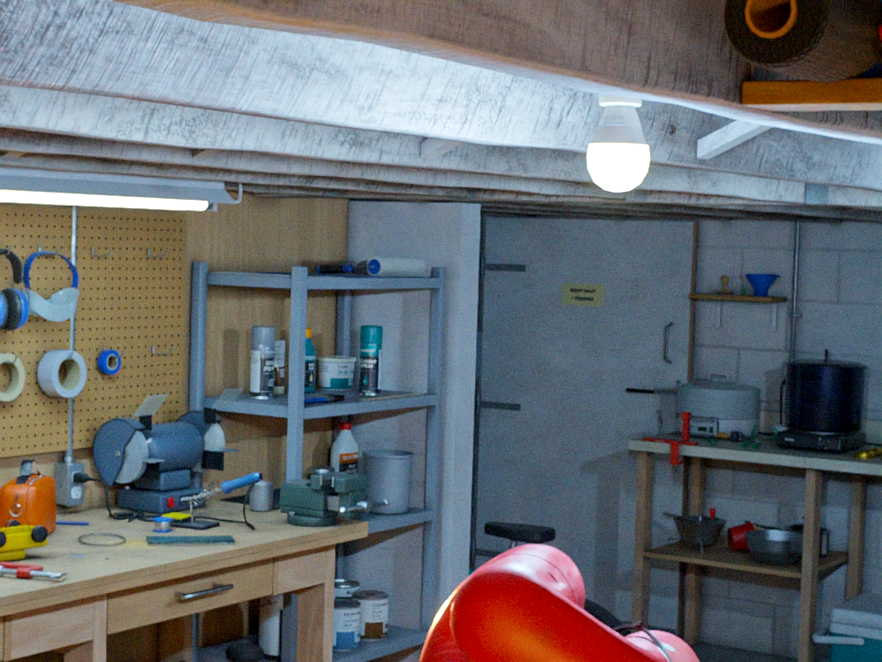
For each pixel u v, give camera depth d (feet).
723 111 4.560
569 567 4.487
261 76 5.140
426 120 5.893
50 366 13.597
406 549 16.944
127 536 13.118
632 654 4.119
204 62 4.924
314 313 16.839
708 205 14.967
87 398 14.189
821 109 4.477
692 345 23.000
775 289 22.405
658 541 23.201
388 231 16.956
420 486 16.832
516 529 17.410
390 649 16.066
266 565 13.482
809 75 4.156
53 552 12.377
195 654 15.454
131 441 13.996
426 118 5.892
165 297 14.909
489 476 24.645
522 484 24.346
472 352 16.774
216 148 7.273
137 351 14.655
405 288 15.950
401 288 15.894
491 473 24.625
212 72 4.955
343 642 15.686
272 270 16.257
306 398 15.175
